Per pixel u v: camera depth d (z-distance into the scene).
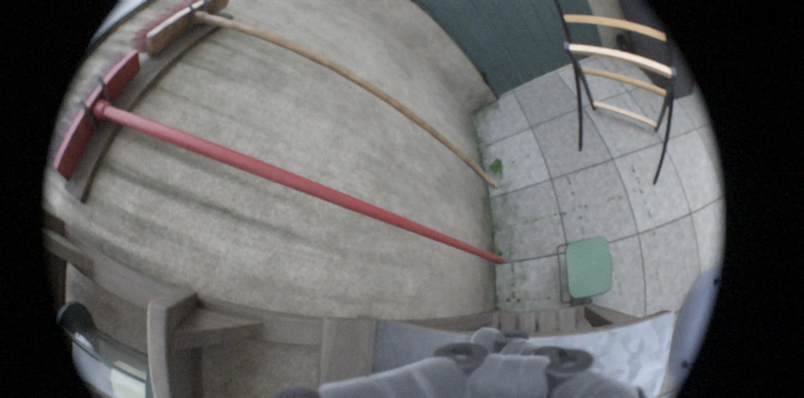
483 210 1.023
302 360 0.303
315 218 0.398
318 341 0.278
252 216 0.314
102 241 0.100
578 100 0.543
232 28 0.243
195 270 0.227
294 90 0.419
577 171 0.730
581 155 0.717
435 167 0.767
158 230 0.192
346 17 0.664
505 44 0.816
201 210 0.252
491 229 1.049
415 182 0.651
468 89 1.232
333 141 0.469
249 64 0.340
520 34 0.712
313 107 0.449
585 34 0.463
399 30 0.895
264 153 0.348
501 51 0.872
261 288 0.296
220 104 0.290
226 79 0.299
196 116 0.254
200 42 0.239
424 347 0.251
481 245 0.905
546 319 0.543
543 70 0.877
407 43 0.976
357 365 0.290
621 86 0.452
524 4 0.514
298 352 0.304
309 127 0.431
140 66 0.121
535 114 0.984
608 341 0.087
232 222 0.287
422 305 0.544
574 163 0.749
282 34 0.415
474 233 0.875
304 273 0.356
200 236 0.244
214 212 0.268
